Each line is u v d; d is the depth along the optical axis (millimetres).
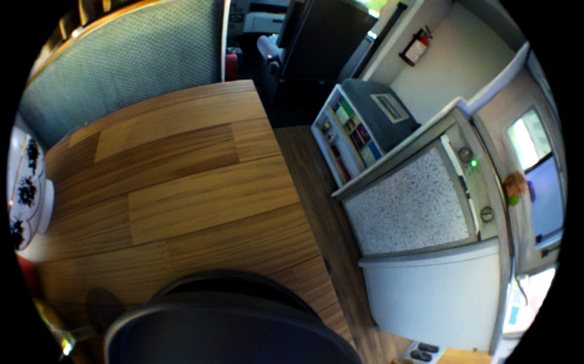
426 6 329
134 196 100
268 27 1213
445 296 389
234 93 163
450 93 615
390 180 692
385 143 729
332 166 1179
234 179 129
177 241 100
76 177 80
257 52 1632
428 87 743
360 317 846
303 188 1097
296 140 1229
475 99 329
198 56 394
